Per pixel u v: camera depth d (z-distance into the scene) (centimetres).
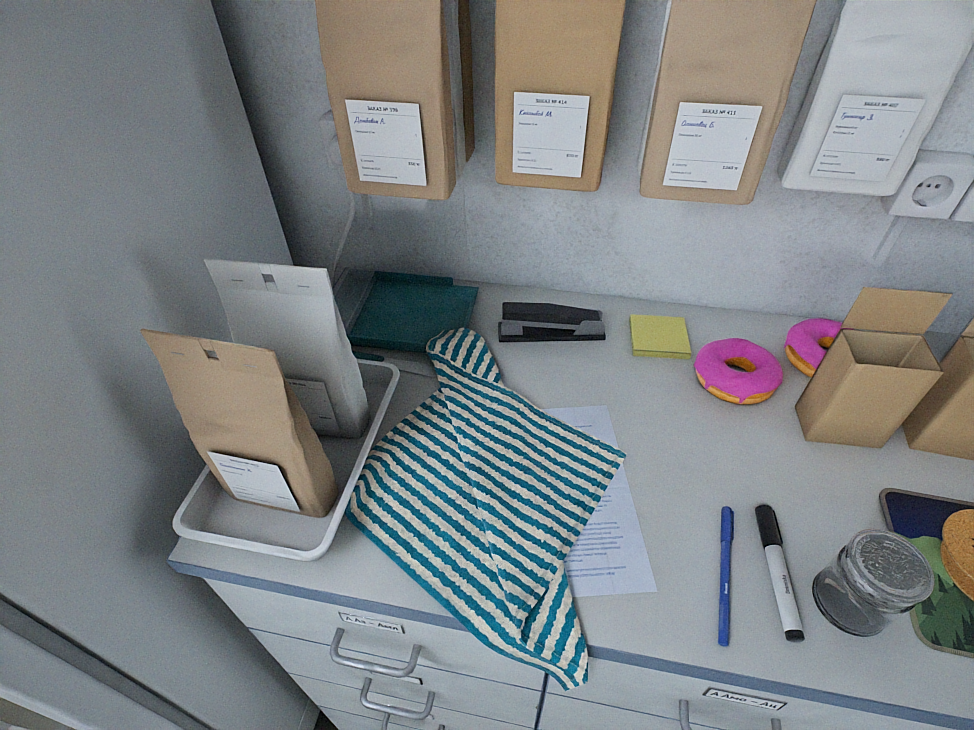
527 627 52.4
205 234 66.8
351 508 60.8
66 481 52.2
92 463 54.8
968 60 57.1
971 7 50.0
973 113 60.3
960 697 48.1
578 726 78.5
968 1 50.0
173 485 67.0
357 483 61.4
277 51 70.3
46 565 51.2
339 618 65.1
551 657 51.2
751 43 50.6
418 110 54.8
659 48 57.0
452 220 82.7
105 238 52.9
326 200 84.8
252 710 93.7
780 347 77.9
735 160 56.9
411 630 63.0
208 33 62.8
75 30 47.1
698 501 61.7
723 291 82.4
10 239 44.1
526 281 88.2
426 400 72.2
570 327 78.9
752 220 73.8
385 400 68.0
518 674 66.8
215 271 54.4
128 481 59.8
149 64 55.3
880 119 56.2
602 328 78.4
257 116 77.2
